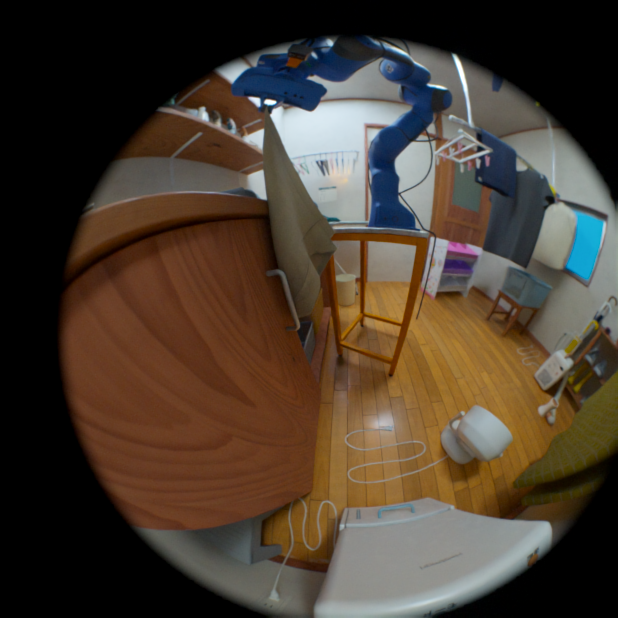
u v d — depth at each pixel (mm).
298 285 284
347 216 1391
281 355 297
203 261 102
